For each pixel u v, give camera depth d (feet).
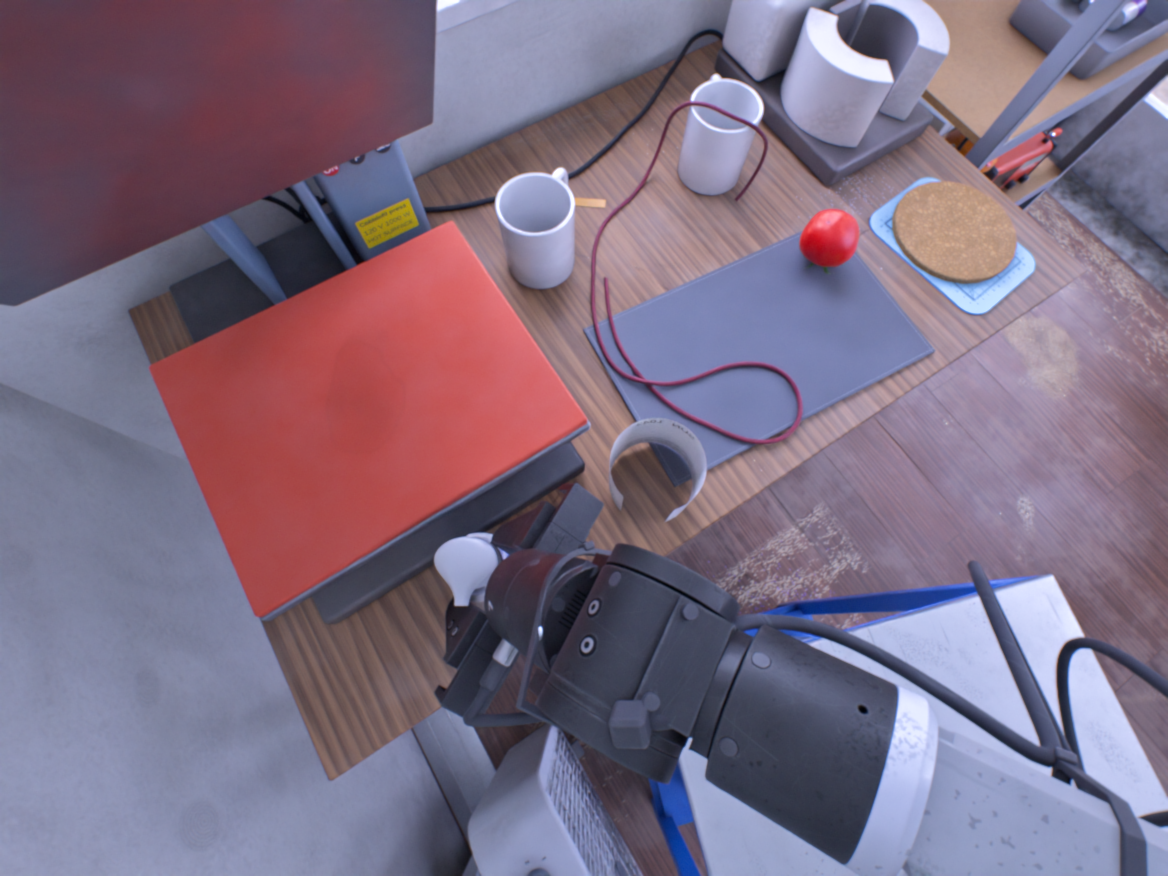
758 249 2.184
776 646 0.615
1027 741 0.608
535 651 0.767
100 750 1.616
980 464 4.611
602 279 2.121
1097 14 1.883
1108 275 5.277
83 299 1.982
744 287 2.106
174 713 1.954
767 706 0.564
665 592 0.654
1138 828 0.477
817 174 2.277
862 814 0.508
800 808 0.537
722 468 1.879
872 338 2.044
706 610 0.636
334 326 1.589
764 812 0.572
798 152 2.303
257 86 0.885
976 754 0.534
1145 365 4.960
